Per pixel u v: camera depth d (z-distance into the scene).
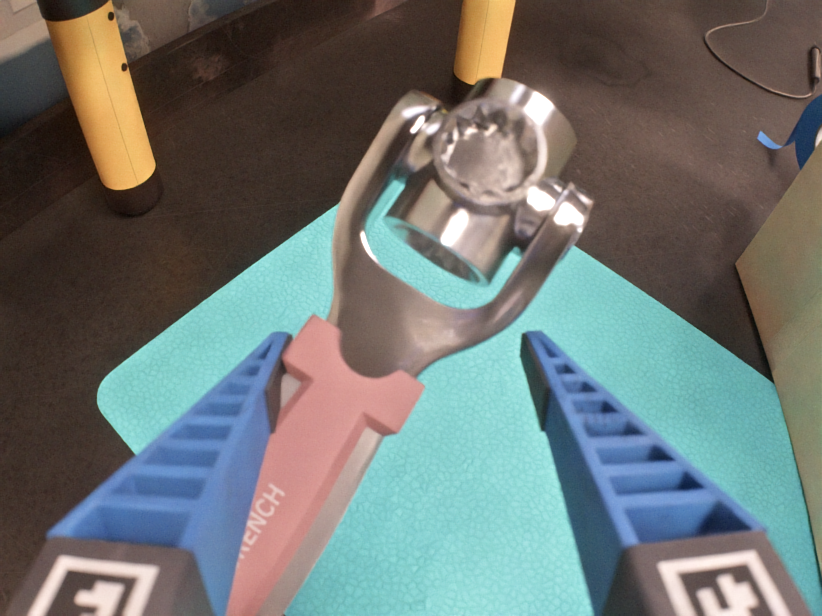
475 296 0.347
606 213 0.403
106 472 0.275
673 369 0.328
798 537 0.271
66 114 0.346
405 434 0.295
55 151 0.354
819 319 0.290
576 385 0.118
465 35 0.406
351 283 0.130
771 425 0.310
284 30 0.460
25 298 0.330
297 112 0.444
